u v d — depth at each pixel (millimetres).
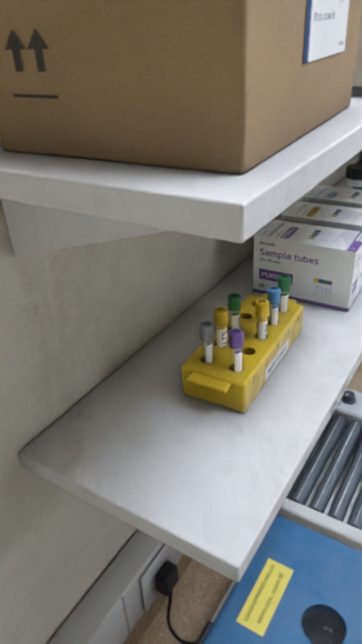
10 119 365
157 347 687
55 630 683
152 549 776
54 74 328
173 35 278
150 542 786
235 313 619
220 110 285
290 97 330
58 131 348
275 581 752
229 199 261
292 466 498
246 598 733
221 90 279
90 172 320
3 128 372
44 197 329
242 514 454
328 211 829
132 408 584
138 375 636
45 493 594
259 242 759
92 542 708
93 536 707
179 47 279
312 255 725
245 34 260
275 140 326
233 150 291
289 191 304
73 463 516
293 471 494
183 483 487
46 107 344
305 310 751
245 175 297
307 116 369
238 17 256
